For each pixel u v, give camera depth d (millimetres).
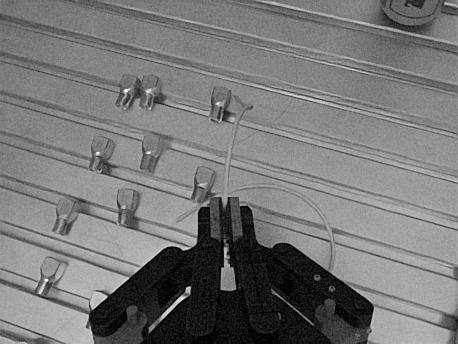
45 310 400
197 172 405
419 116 415
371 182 403
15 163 437
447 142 406
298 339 228
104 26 467
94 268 405
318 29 445
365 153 422
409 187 399
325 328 241
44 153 451
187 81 443
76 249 423
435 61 426
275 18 452
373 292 383
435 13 412
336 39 441
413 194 397
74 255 422
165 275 261
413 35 436
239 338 229
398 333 370
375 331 372
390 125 414
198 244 277
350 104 430
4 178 448
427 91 419
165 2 468
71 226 417
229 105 433
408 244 387
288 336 229
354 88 426
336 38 441
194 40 454
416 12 404
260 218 416
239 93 435
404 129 412
